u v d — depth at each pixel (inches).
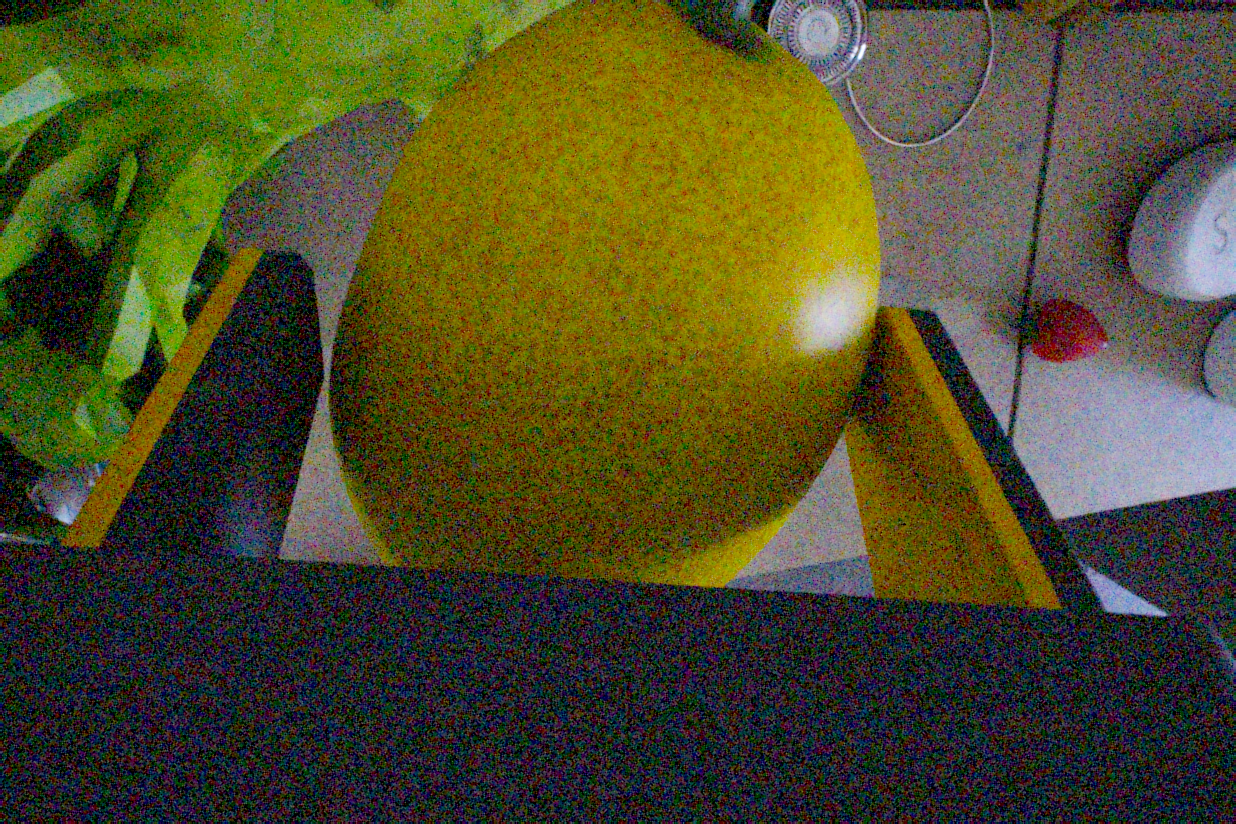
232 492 3.72
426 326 4.24
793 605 2.69
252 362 4.04
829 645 2.61
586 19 4.27
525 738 2.31
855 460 5.29
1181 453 17.00
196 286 9.34
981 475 3.95
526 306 4.00
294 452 4.67
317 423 12.06
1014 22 13.44
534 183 3.99
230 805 2.12
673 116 3.97
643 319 3.95
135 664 2.33
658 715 2.40
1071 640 2.72
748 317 4.05
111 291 7.73
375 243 4.70
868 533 5.02
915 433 4.50
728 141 3.98
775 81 4.19
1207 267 14.37
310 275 4.76
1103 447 16.37
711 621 2.62
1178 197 14.16
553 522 4.33
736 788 2.29
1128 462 16.66
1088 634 2.74
